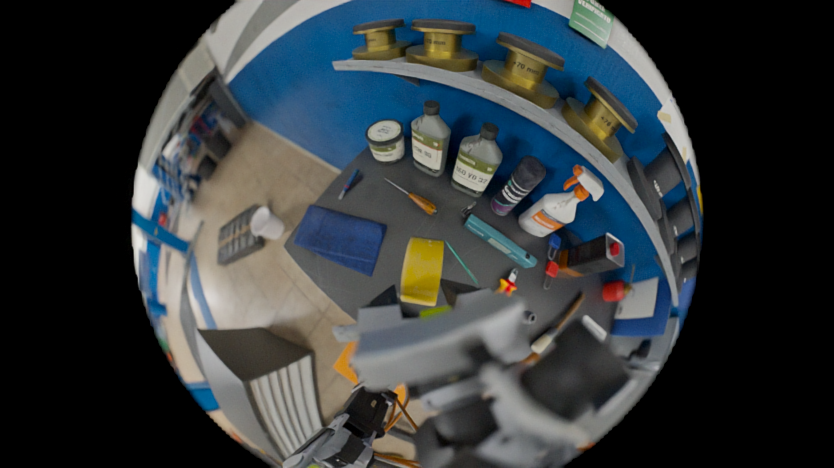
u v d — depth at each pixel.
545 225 0.375
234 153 2.071
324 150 1.313
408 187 0.509
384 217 0.476
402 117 0.537
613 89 0.095
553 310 0.358
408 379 0.060
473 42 0.210
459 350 0.064
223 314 1.011
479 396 0.075
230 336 0.567
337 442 0.068
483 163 0.356
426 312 0.140
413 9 0.176
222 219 1.500
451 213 0.475
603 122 0.118
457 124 0.442
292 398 0.543
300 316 1.121
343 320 1.128
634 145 0.126
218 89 1.157
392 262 0.430
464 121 0.419
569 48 0.103
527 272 0.406
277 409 0.355
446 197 0.494
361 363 0.059
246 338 0.691
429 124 0.356
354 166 0.547
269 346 0.773
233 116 2.055
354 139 0.862
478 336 0.065
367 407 0.178
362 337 0.078
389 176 0.526
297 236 0.456
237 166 1.883
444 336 0.065
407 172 0.530
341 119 0.746
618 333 0.234
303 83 0.590
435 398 0.074
